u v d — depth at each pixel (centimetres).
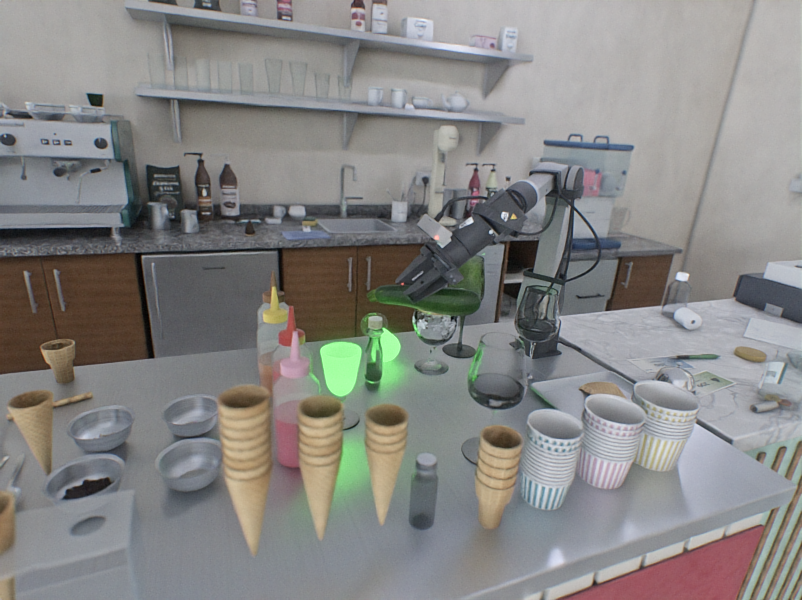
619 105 332.3
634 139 347.1
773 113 338.6
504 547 60.4
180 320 212.0
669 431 73.3
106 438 70.4
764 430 89.8
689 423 72.8
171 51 226.9
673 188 377.6
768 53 338.5
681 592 77.3
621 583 69.2
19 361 194.7
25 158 194.0
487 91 289.9
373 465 54.7
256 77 244.2
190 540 58.5
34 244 182.2
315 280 230.4
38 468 68.6
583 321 138.6
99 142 182.6
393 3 256.4
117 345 206.8
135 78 225.6
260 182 262.2
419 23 249.2
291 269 224.1
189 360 102.0
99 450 71.1
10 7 201.2
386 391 94.8
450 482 71.1
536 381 99.3
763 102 343.9
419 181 292.3
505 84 295.8
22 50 207.3
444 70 278.8
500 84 294.6
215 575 54.2
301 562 56.5
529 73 299.3
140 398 87.2
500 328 129.7
